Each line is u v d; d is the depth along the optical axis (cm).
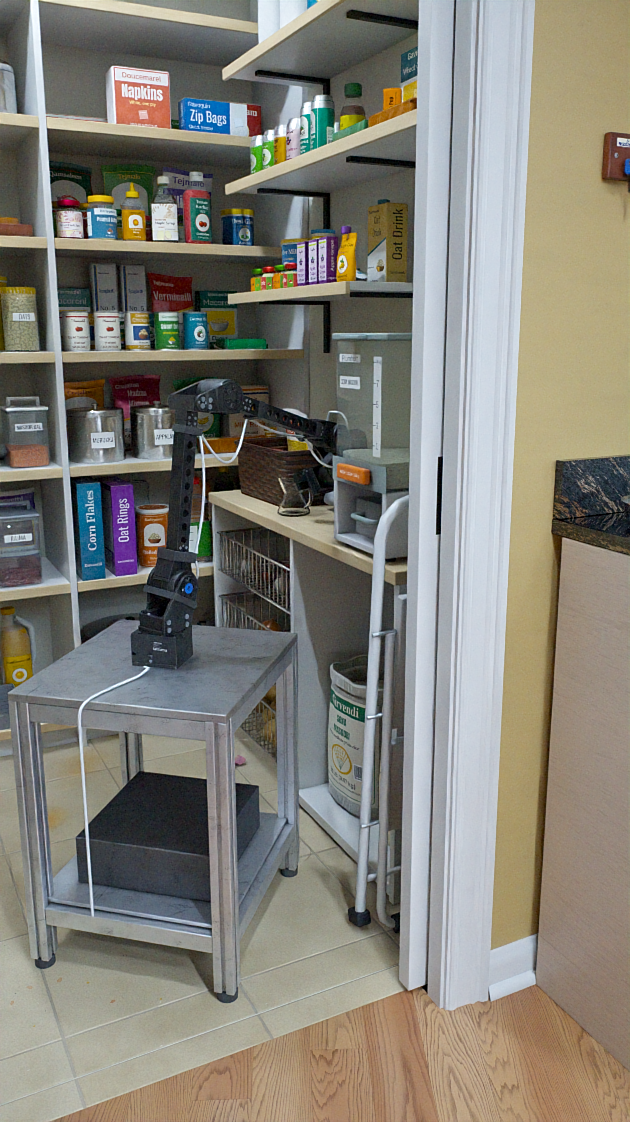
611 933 155.8
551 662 165.0
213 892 166.8
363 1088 152.4
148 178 282.6
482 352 143.0
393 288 210.4
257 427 310.4
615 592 146.3
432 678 160.3
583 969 163.4
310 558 231.5
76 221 251.3
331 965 182.3
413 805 164.3
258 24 247.9
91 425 264.5
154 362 303.1
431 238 142.2
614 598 146.7
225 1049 161.0
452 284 142.8
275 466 250.2
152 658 180.5
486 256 139.7
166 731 161.8
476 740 159.0
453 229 141.0
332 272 225.1
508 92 135.2
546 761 169.6
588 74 142.6
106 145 265.5
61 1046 161.8
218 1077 154.8
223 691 168.5
